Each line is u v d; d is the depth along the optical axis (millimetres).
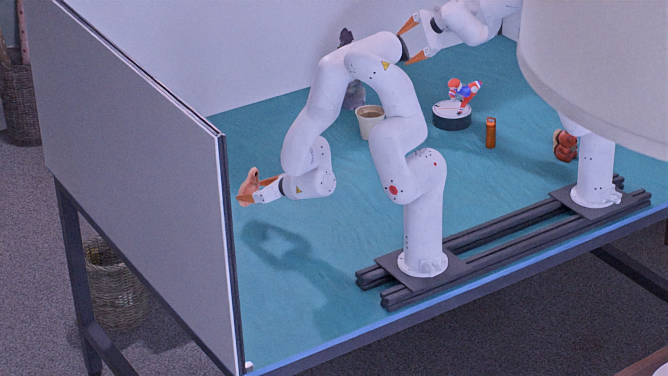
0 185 5131
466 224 3454
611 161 3423
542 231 3354
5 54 5311
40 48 3414
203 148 2617
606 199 3447
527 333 4331
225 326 2808
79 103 3245
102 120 3122
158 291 3131
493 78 4280
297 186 3253
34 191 5095
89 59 3080
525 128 3962
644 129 979
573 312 4445
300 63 4137
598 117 1008
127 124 2972
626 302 4503
